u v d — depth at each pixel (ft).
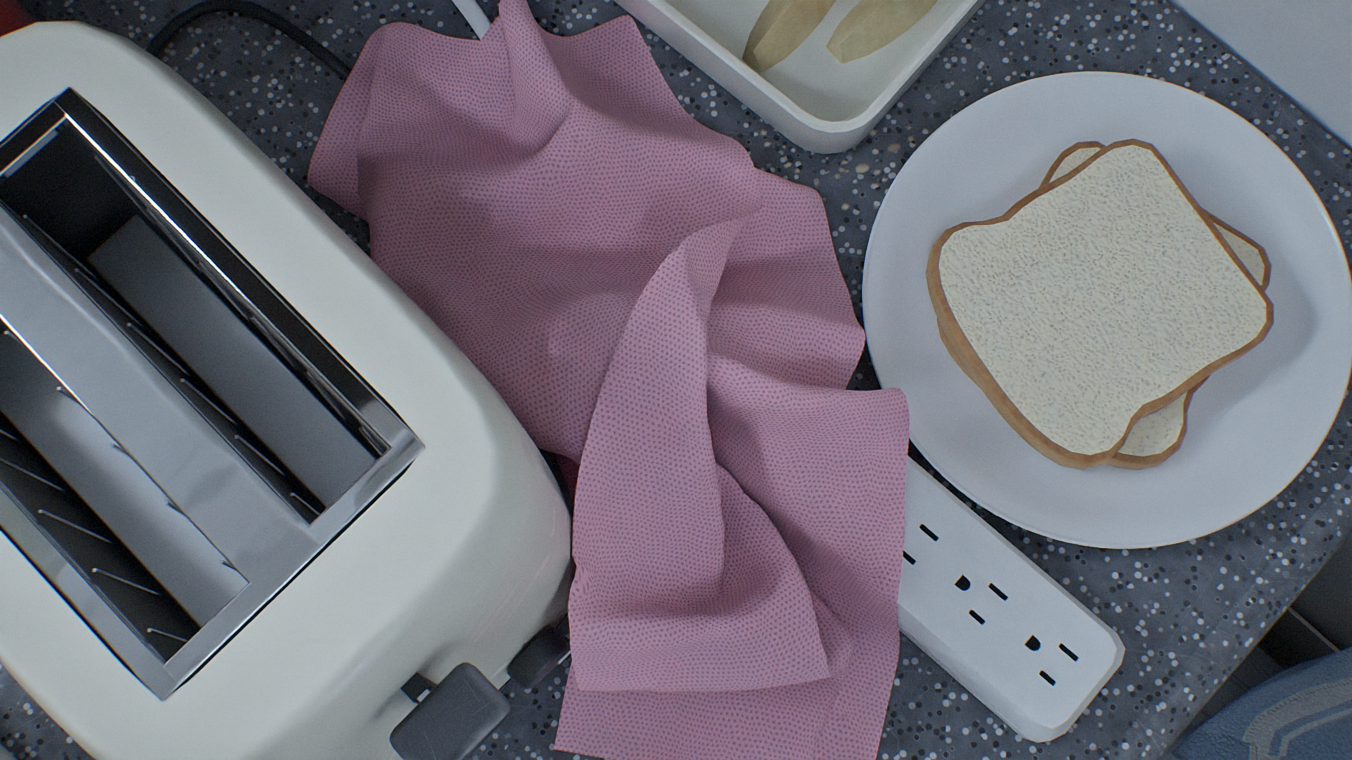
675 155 2.215
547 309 2.048
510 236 2.184
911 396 2.191
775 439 2.026
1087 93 2.291
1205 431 2.203
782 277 2.200
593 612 1.951
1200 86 2.354
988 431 2.201
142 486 1.844
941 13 2.367
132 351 1.636
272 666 1.563
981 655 2.057
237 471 1.606
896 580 2.055
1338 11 2.147
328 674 1.561
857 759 2.124
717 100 2.355
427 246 2.181
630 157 2.183
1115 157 2.216
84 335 1.641
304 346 1.636
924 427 2.176
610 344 1.974
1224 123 2.275
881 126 2.343
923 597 2.075
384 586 1.581
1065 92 2.290
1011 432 2.205
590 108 2.182
